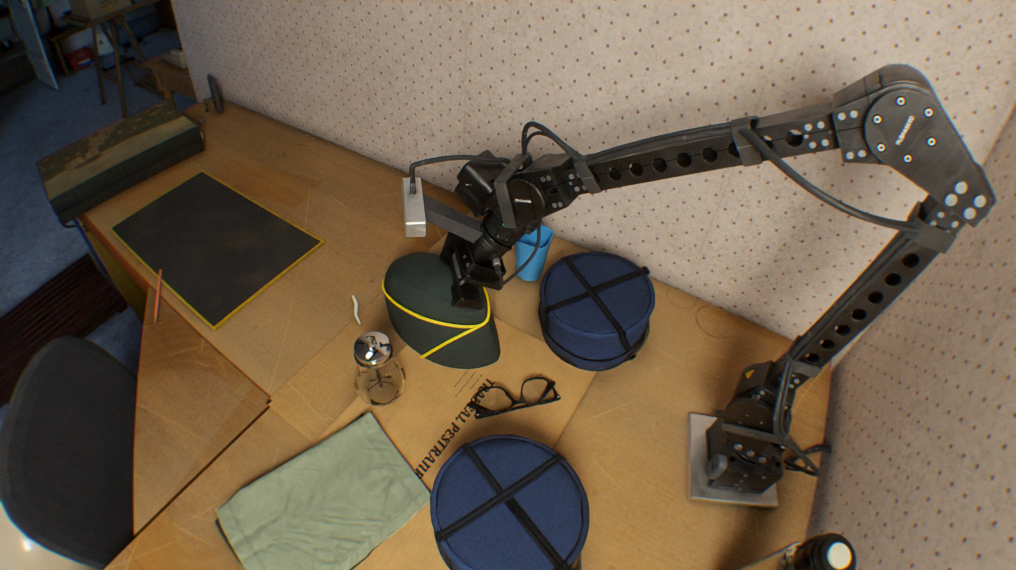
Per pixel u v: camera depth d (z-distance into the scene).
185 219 1.017
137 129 1.189
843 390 0.716
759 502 0.588
